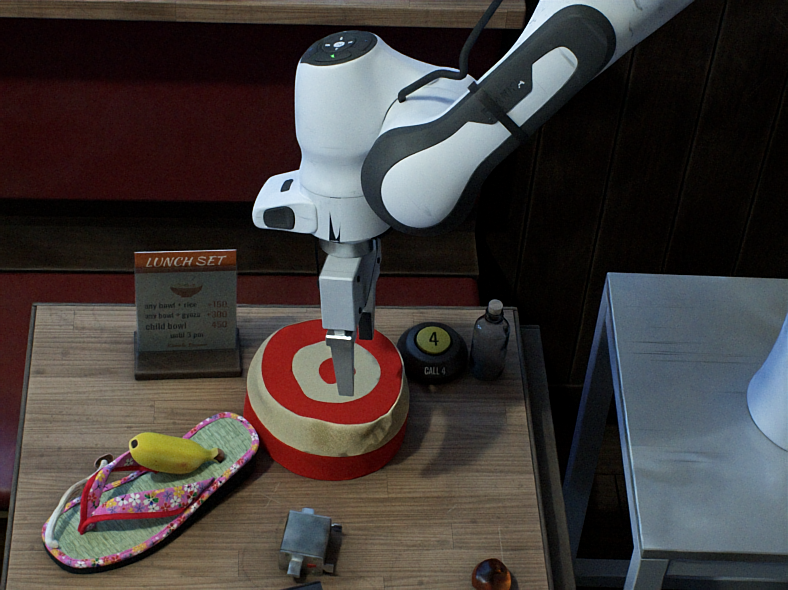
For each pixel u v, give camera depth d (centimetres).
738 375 205.9
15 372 239.8
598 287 275.3
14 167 245.6
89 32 230.7
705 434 199.9
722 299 213.5
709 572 192.4
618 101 250.3
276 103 240.0
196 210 257.5
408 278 255.6
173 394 203.5
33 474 195.1
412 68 167.9
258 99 239.4
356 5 215.6
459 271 257.5
